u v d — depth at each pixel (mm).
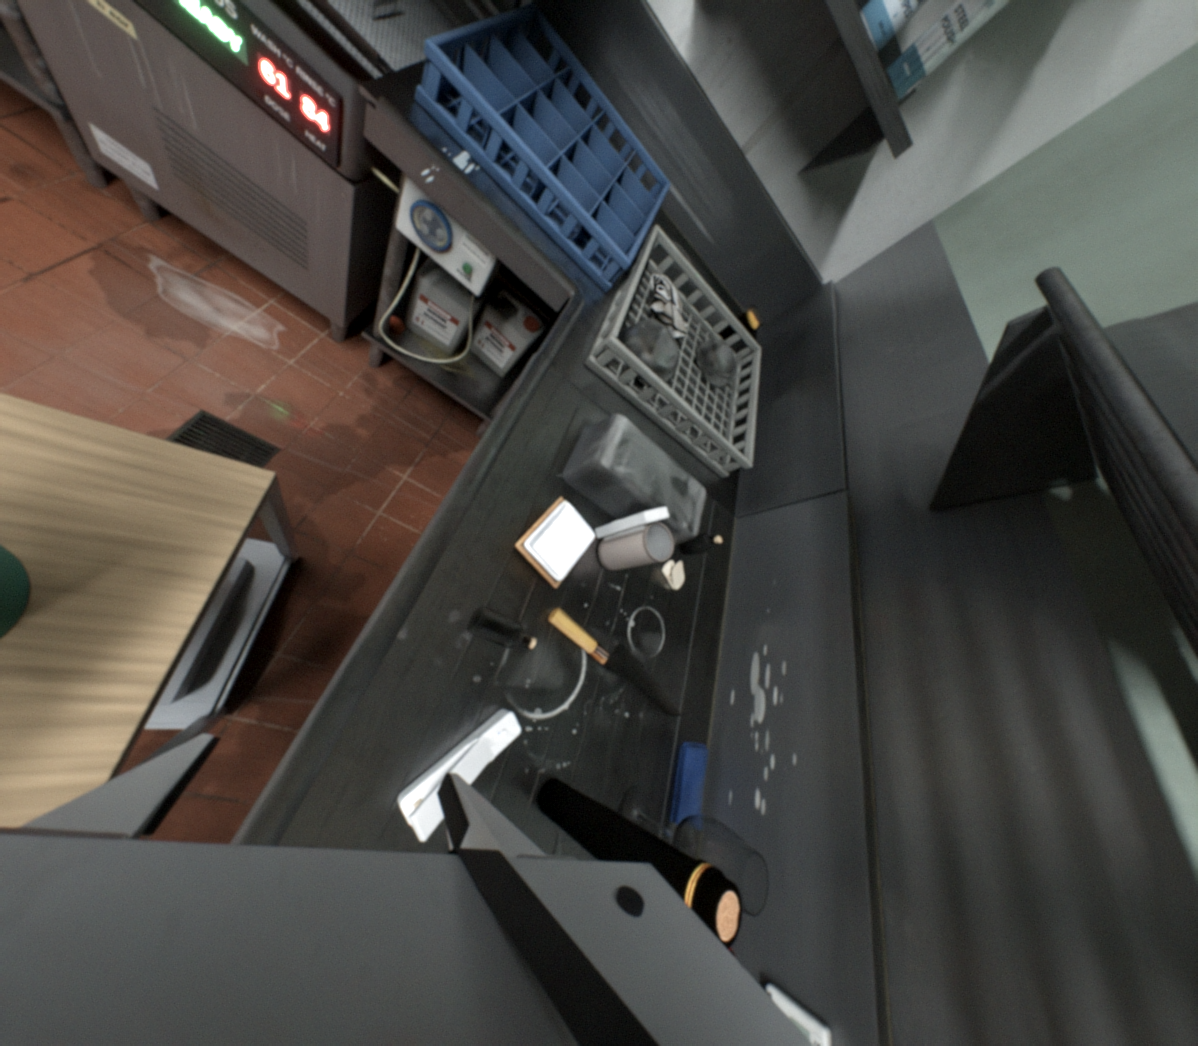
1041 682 480
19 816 328
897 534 708
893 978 448
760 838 594
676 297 1018
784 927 519
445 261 887
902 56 755
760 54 932
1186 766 379
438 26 892
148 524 418
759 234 1219
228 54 657
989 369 456
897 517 724
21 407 385
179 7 621
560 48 924
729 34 919
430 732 464
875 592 685
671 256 1023
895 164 1024
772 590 813
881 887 490
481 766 456
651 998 57
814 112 987
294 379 1190
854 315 1131
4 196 916
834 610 691
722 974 68
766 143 1060
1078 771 425
